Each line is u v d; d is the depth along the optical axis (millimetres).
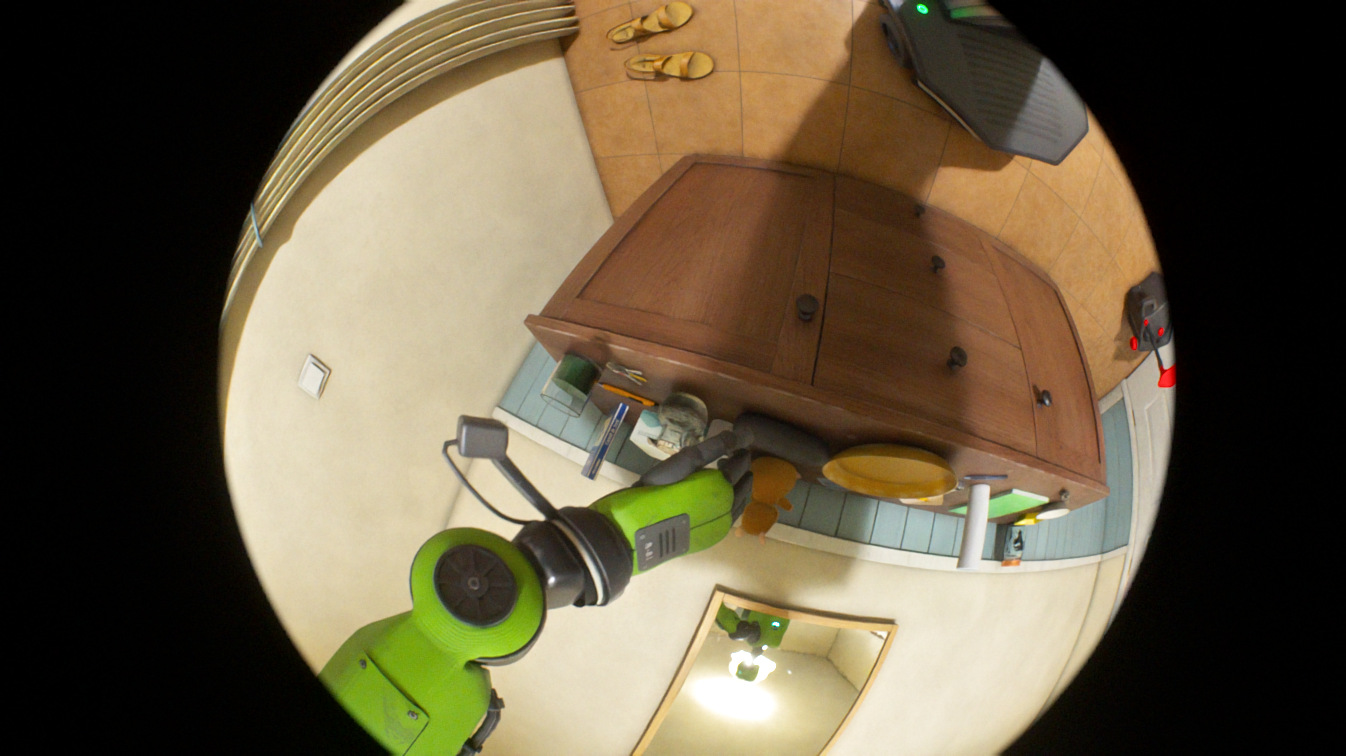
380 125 179
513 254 774
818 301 432
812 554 618
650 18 368
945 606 465
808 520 654
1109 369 384
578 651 531
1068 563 299
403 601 457
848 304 425
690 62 504
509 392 912
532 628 82
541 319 457
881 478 475
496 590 84
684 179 683
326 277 234
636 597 606
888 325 401
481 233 632
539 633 85
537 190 752
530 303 918
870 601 532
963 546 326
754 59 460
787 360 389
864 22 231
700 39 432
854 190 605
